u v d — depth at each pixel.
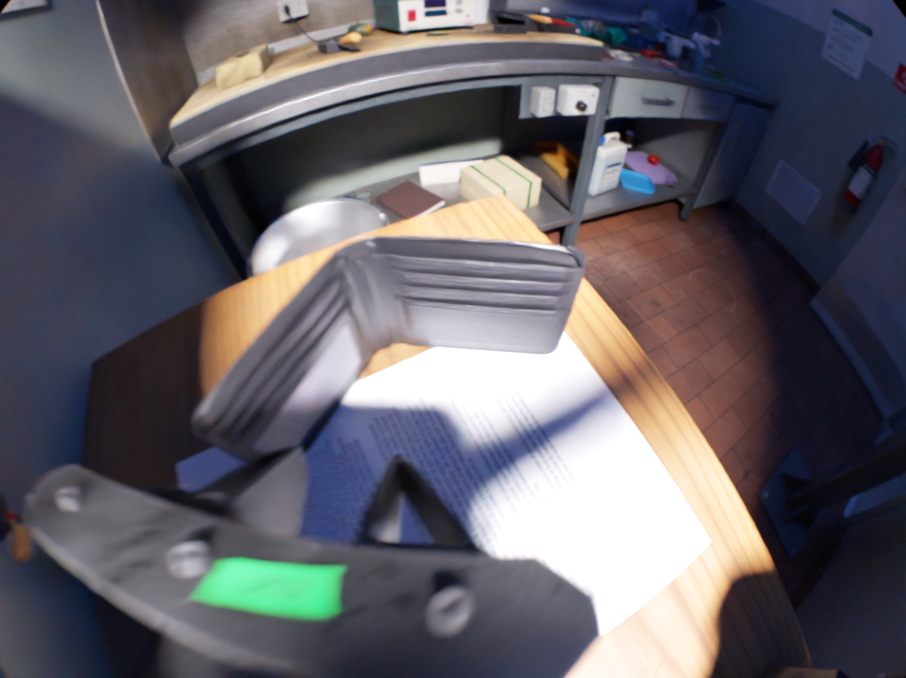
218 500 0.053
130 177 0.404
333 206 0.682
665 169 1.605
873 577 0.353
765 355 1.219
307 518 0.184
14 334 0.146
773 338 1.267
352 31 0.745
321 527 0.181
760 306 1.374
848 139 0.806
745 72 1.201
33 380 0.164
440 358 0.241
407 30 0.702
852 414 0.997
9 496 0.099
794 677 0.072
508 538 0.177
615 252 1.559
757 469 0.957
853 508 0.758
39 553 0.106
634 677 0.123
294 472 0.107
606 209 1.366
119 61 0.310
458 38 0.661
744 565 0.148
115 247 0.350
